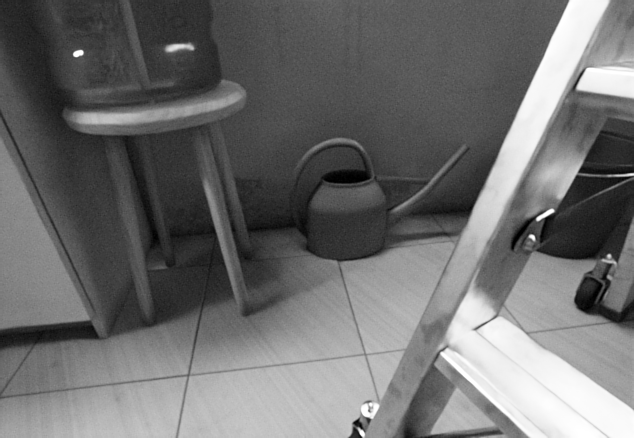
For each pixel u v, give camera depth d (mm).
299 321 757
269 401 603
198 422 575
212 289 851
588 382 302
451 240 999
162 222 847
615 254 919
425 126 974
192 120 533
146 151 740
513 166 280
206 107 544
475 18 849
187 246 1008
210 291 845
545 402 288
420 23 840
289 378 640
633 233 575
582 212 357
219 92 609
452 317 320
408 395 354
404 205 942
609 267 698
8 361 687
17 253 584
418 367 346
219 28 796
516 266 340
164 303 813
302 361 672
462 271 313
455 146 1016
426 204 1104
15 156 513
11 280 609
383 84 903
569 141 285
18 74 531
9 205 541
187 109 527
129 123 503
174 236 1054
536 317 743
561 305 770
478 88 937
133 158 921
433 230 1042
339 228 883
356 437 479
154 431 563
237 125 912
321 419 574
